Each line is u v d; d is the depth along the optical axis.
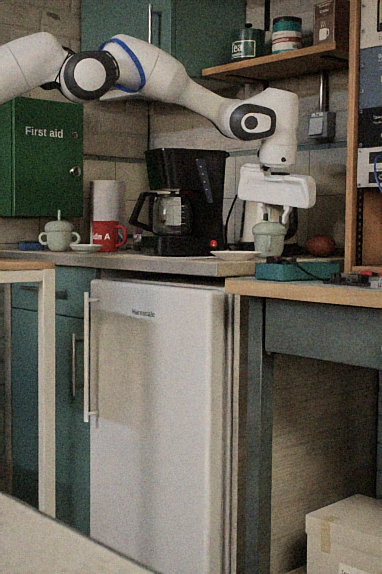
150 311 1.939
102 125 2.741
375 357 1.443
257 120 1.869
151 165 2.069
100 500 2.128
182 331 1.852
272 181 1.960
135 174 2.835
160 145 2.826
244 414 1.834
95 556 0.257
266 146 1.922
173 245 2.017
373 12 1.781
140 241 2.290
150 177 2.090
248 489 1.713
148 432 1.962
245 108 1.865
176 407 1.878
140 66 1.778
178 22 2.314
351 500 1.827
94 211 2.611
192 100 1.945
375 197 1.884
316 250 2.090
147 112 2.865
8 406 2.536
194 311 1.818
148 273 2.271
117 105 2.779
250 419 1.701
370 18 1.788
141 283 1.986
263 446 1.690
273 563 1.928
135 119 2.832
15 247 2.541
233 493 1.842
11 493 2.543
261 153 1.943
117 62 1.774
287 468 1.943
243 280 1.646
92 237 2.397
